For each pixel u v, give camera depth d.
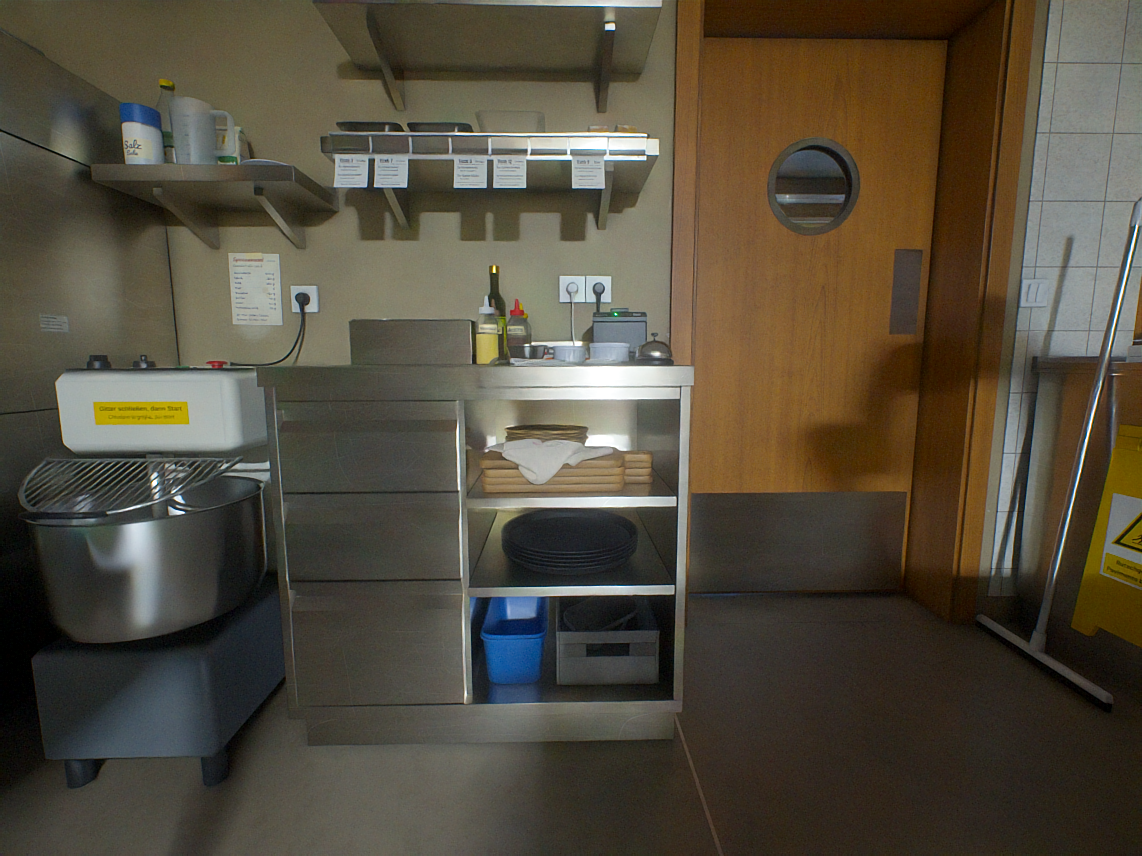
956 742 1.258
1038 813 1.062
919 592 1.963
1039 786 1.129
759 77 1.799
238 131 1.480
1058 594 1.619
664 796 1.105
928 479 1.912
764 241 1.869
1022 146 1.627
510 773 1.168
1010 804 1.083
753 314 1.901
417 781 1.146
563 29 1.361
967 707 1.384
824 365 1.930
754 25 1.726
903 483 1.995
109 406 1.135
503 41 1.412
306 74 1.553
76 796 1.109
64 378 1.133
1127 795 1.105
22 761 1.207
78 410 1.135
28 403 1.174
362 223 1.610
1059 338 1.700
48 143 1.224
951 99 1.791
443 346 1.441
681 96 1.570
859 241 1.877
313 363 1.659
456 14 1.301
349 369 1.054
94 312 1.343
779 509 1.995
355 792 1.118
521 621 1.538
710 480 1.975
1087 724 1.319
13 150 1.145
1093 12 1.577
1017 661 1.593
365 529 1.117
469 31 1.368
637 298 1.658
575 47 1.440
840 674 1.530
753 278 1.884
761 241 1.869
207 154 1.463
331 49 1.546
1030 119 1.618
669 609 1.219
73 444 1.145
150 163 1.377
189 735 1.092
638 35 1.387
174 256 1.609
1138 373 1.393
